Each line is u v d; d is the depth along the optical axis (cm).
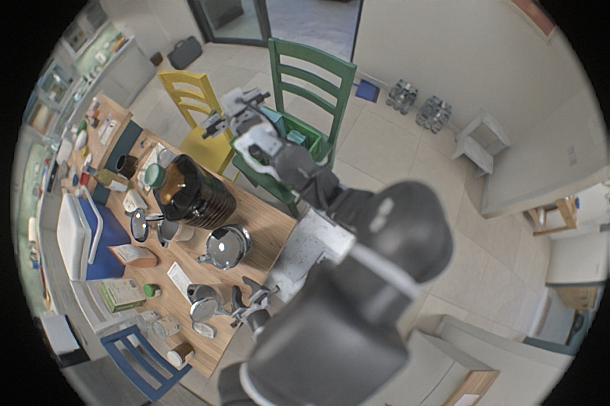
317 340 12.1
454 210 139.7
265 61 176.8
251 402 12.6
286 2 227.0
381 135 153.8
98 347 55.5
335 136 93.9
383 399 76.5
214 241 47.6
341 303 14.3
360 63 150.7
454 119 144.6
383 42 115.7
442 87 123.2
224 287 55.6
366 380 11.1
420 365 76.7
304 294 15.7
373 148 151.0
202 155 101.4
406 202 17.1
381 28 103.1
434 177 145.9
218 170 99.4
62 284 58.0
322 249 87.6
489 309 117.3
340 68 57.9
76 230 29.1
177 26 154.3
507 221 136.3
